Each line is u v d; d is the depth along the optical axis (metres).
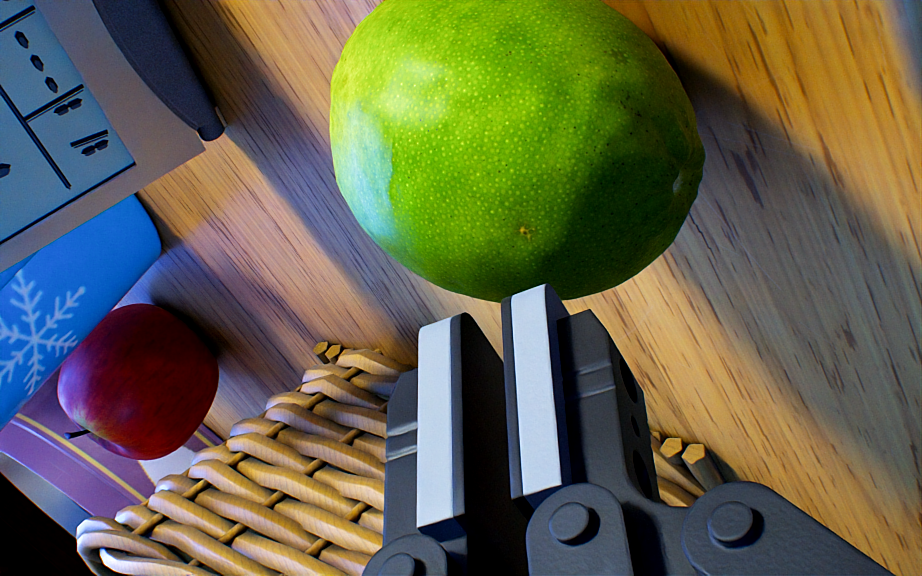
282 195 0.384
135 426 0.527
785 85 0.217
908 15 0.192
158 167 0.359
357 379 0.424
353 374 0.427
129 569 0.377
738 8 0.210
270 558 0.360
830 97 0.213
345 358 0.437
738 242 0.261
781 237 0.251
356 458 0.384
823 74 0.210
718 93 0.229
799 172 0.233
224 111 0.363
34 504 0.870
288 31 0.305
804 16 0.203
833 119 0.217
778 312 0.272
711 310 0.288
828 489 0.321
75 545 0.898
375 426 0.394
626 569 0.141
